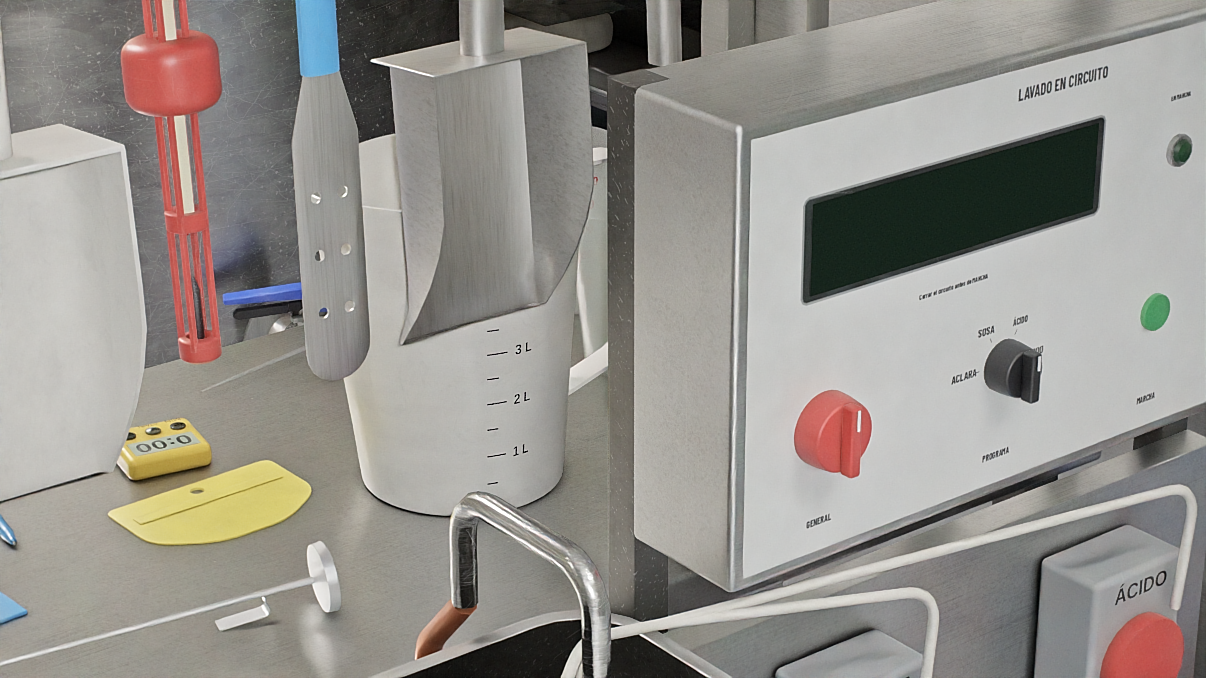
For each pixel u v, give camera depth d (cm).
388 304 196.6
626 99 166.9
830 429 168.6
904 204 169.6
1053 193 178.4
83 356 167.3
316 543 189.1
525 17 557.8
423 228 176.4
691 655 168.1
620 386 175.2
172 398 224.5
